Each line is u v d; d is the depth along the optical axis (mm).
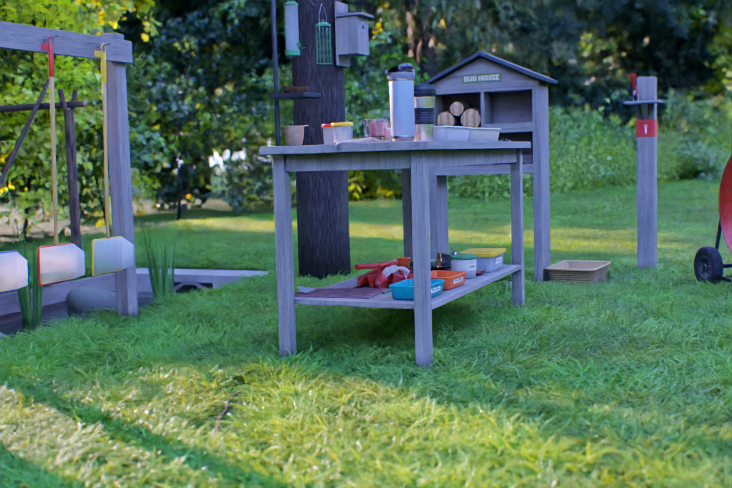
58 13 8910
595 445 2177
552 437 2303
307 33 5408
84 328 3925
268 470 2054
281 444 2228
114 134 4289
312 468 2079
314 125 5447
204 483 2071
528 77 4975
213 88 14652
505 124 5048
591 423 2390
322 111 5441
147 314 4424
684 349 3210
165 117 13868
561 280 5019
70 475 2133
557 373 2935
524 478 1968
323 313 4300
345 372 3049
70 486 2061
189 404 2719
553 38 21324
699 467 2003
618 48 24715
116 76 4258
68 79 8740
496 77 5044
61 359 3346
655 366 3081
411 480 2064
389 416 2535
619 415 2523
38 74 9376
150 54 14365
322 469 2066
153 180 14253
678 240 6888
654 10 23113
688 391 2773
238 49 16448
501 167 5079
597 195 13455
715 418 2443
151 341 3780
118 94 4271
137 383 2995
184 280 6113
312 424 2440
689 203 11129
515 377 2975
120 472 2130
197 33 15800
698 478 1977
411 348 3411
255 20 15645
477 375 2936
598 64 24796
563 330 3633
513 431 2389
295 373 3085
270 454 2177
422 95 3214
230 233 8954
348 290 3534
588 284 4863
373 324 3826
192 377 3092
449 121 5184
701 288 4627
